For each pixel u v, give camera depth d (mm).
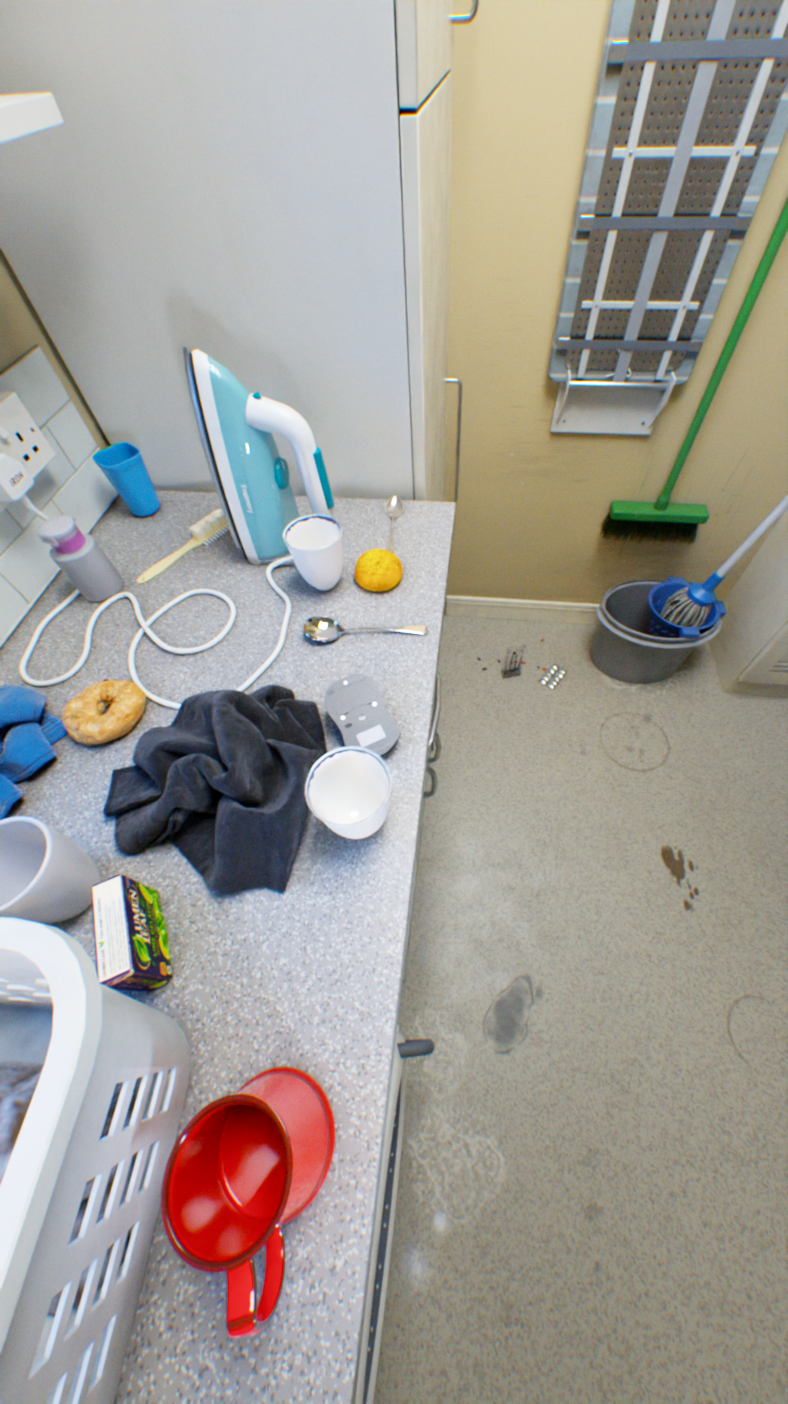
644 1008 1168
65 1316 244
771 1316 891
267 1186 356
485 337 1133
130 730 588
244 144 522
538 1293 916
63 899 429
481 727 1620
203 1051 411
